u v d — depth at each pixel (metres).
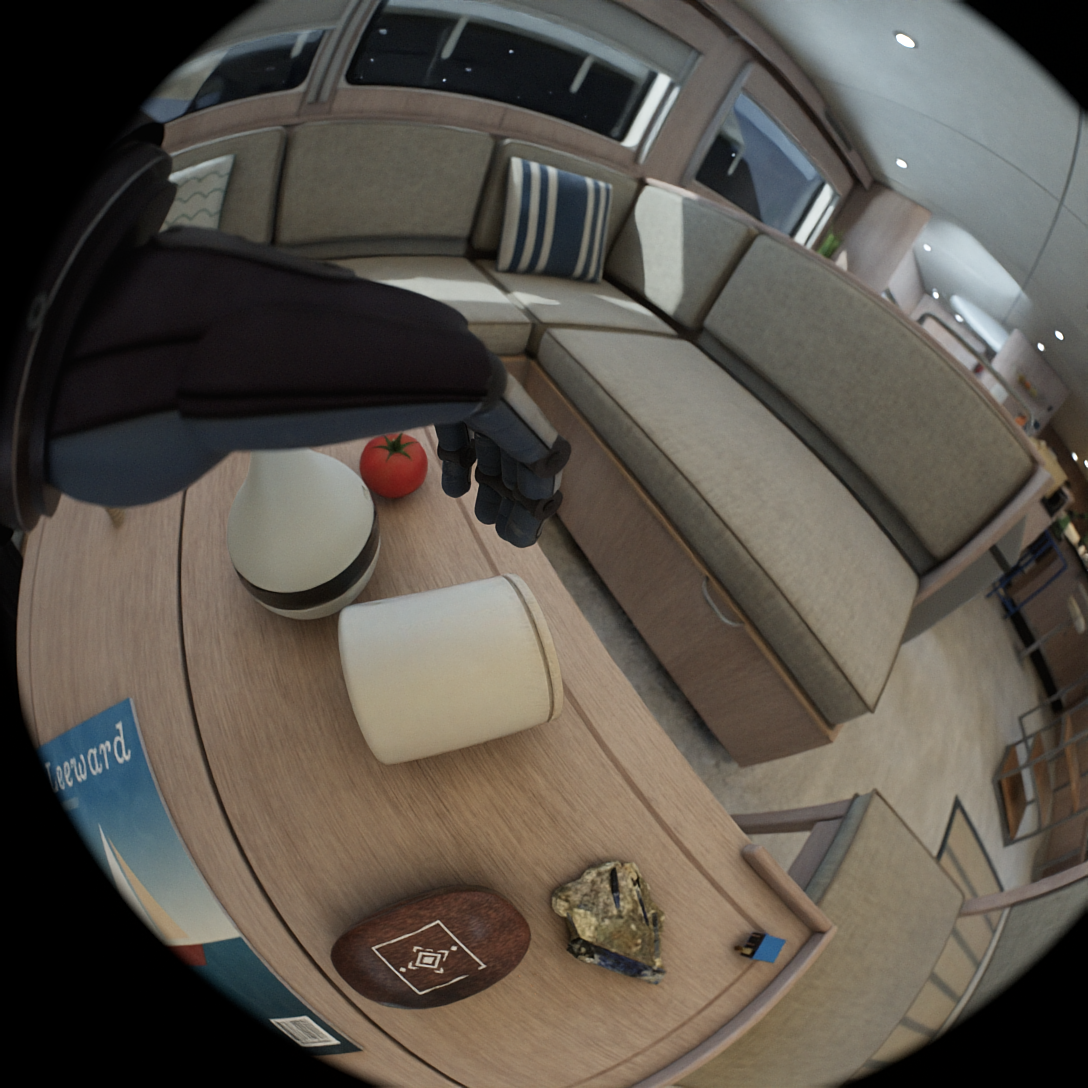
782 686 0.568
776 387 0.989
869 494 0.881
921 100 0.453
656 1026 0.077
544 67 1.594
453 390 0.057
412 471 0.272
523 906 0.138
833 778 0.782
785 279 0.862
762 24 0.499
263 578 0.150
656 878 0.172
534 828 0.177
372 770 0.163
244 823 0.095
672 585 0.718
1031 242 0.687
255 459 0.134
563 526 1.033
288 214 0.553
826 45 0.461
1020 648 2.016
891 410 0.755
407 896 0.117
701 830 0.204
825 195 1.753
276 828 0.106
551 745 0.218
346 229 0.710
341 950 0.058
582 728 0.234
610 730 0.239
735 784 0.712
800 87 0.848
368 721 0.126
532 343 0.881
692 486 0.616
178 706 0.111
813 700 0.515
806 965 0.111
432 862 0.140
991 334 2.811
